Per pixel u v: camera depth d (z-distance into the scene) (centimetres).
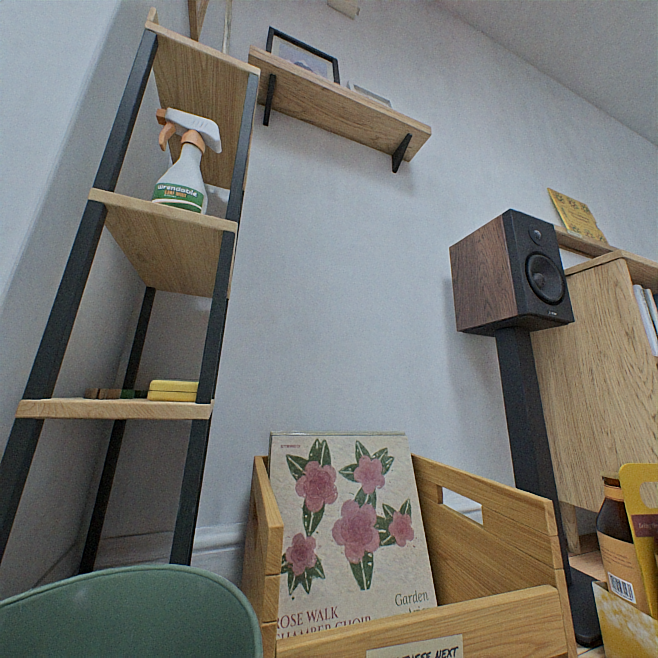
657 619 38.9
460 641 28.6
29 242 27.3
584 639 45.8
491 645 29.4
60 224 31.6
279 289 72.0
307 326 72.3
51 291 31.7
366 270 83.8
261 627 24.2
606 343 70.5
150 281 54.4
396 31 122.4
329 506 51.8
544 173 139.1
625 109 189.2
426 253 94.8
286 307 71.5
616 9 140.7
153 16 40.8
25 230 27.1
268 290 70.9
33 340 29.9
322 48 101.7
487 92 138.6
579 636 46.2
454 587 48.1
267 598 24.8
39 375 26.3
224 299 34.4
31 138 29.2
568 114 168.5
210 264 46.3
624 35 150.6
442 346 87.2
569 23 147.1
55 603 19.9
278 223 76.8
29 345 29.4
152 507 51.9
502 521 41.1
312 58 96.2
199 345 61.8
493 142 128.8
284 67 75.3
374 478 56.7
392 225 92.3
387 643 26.7
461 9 144.3
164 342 59.5
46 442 34.8
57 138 30.1
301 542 47.8
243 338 65.7
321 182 85.9
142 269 49.1
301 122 89.1
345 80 101.9
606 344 70.5
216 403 60.2
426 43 129.1
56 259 31.8
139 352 53.7
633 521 42.2
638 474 44.4
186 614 21.3
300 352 69.9
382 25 119.6
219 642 19.5
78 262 29.8
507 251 70.9
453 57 134.9
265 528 28.3
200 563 51.1
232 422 60.4
